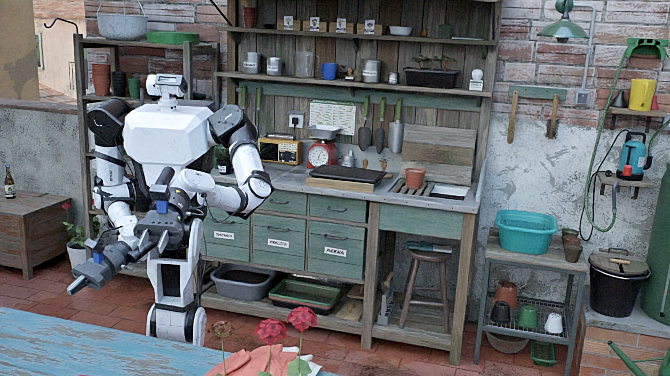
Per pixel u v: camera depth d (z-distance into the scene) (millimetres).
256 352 1791
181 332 2227
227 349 3355
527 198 3555
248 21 3609
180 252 4293
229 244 3518
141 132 1999
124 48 4060
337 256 3349
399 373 3203
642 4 3173
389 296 3534
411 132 3513
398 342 3517
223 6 3804
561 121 3413
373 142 3690
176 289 2244
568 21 3012
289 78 3555
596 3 3232
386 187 3338
